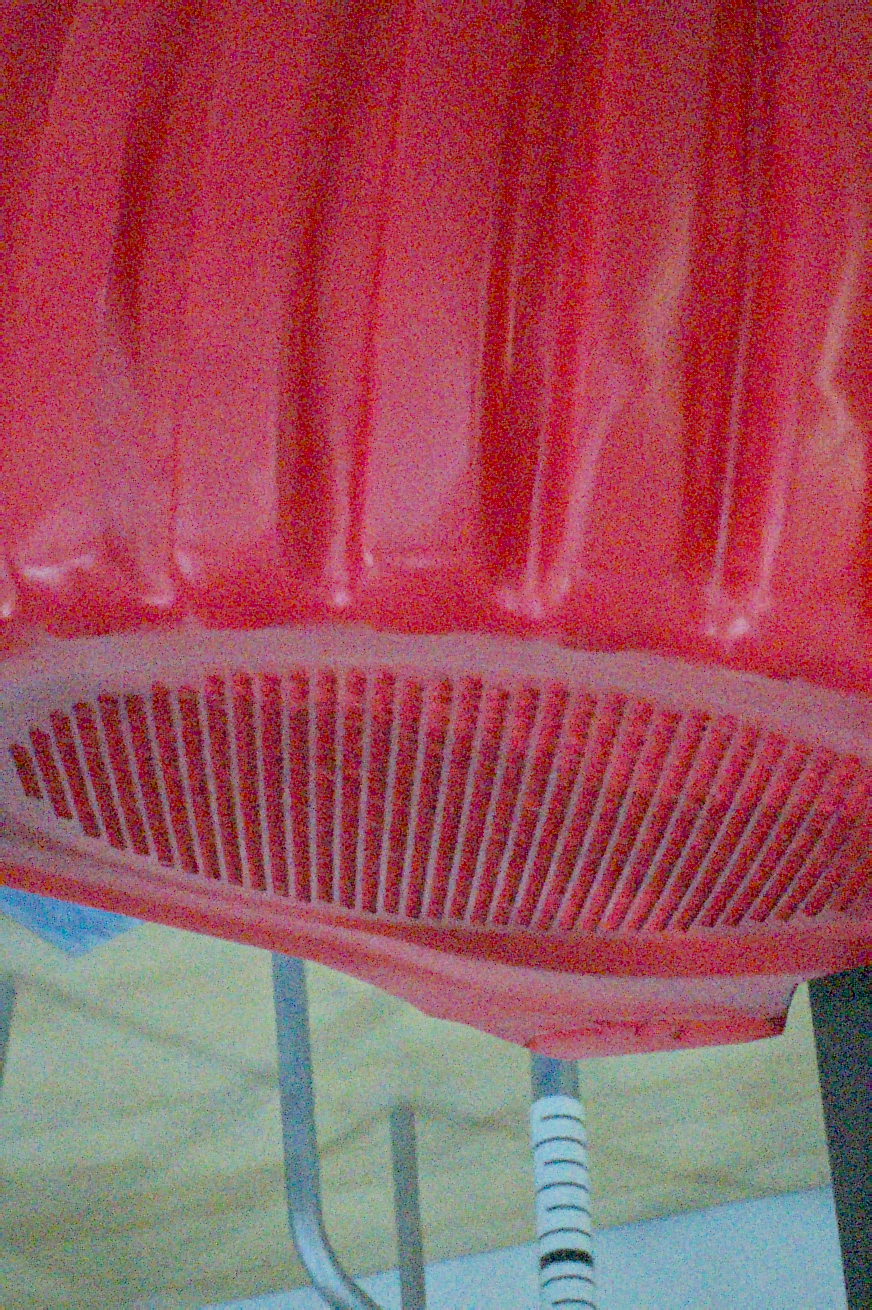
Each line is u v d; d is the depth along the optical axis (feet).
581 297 0.389
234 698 0.441
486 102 0.396
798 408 0.387
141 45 0.414
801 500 0.386
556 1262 1.876
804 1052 2.233
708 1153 2.340
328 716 0.445
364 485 0.383
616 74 0.396
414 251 0.388
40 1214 2.377
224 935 0.585
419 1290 2.145
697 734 0.438
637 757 0.449
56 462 0.398
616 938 0.571
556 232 0.397
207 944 2.099
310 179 0.398
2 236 0.420
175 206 0.407
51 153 0.411
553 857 0.506
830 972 0.560
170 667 0.432
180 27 0.417
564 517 0.381
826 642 0.390
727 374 0.393
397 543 0.381
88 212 0.406
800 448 0.386
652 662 0.394
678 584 0.385
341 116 0.403
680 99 0.397
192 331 0.392
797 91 0.402
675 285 0.389
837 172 0.398
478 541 0.382
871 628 0.395
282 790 0.483
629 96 0.395
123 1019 2.168
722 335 0.394
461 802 0.476
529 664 0.400
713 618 0.389
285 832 0.508
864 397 0.392
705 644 0.389
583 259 0.391
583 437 0.382
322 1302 2.491
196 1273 2.459
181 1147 2.306
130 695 0.447
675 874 0.512
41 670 0.422
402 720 0.440
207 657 0.410
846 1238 0.585
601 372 0.384
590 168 0.394
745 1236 2.402
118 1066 2.216
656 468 0.383
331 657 0.405
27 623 0.406
